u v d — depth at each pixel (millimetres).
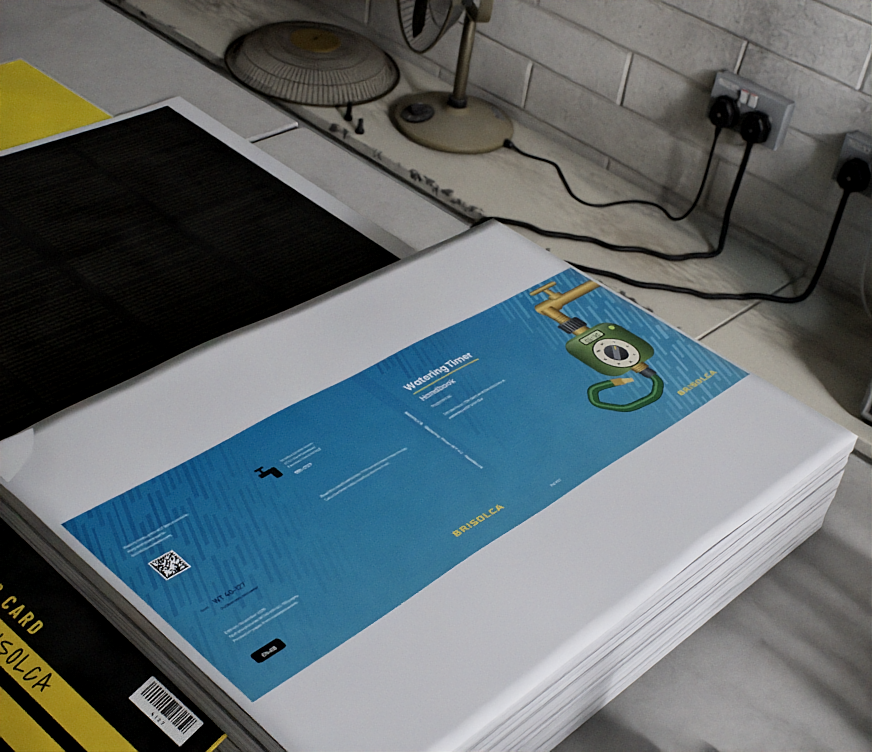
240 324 1088
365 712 712
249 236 1186
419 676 735
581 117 2835
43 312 1067
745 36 2520
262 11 3219
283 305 1115
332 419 885
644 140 2749
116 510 801
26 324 1053
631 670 847
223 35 3095
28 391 994
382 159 2781
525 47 2870
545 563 810
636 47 2686
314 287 1140
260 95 2988
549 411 921
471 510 836
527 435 898
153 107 1338
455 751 707
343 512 822
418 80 3048
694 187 2708
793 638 905
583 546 826
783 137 2529
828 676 884
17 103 1314
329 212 1231
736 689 865
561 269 1062
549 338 989
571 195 2736
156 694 740
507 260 1062
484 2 2670
